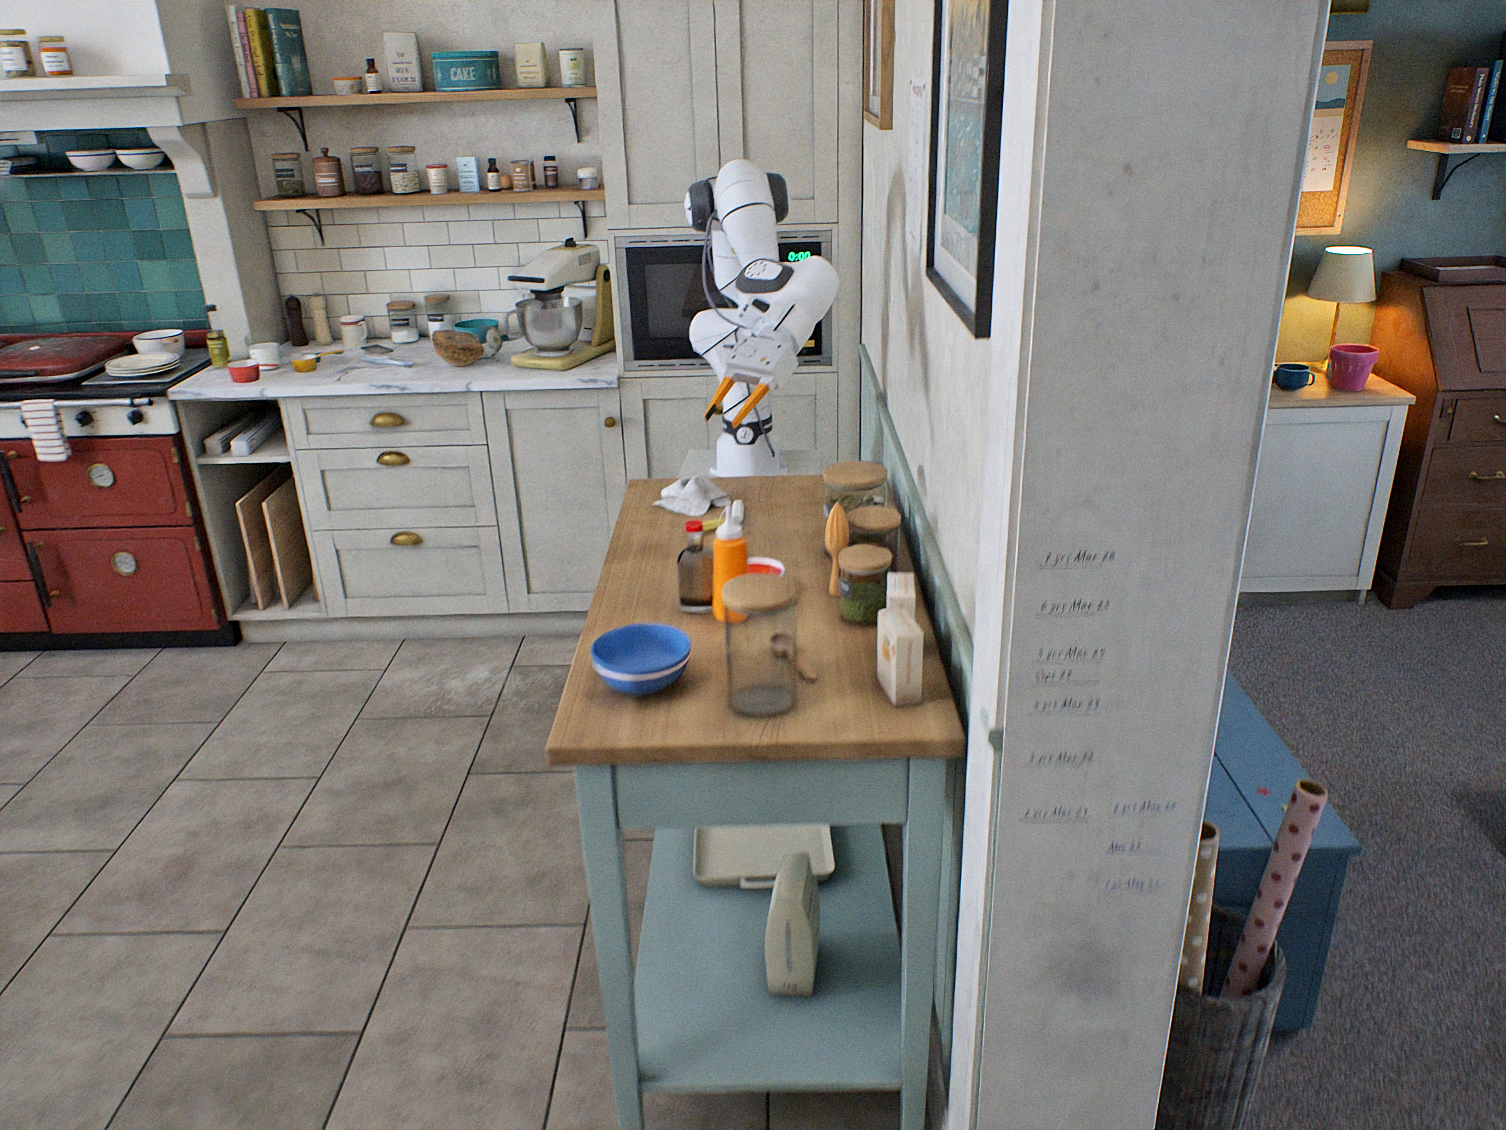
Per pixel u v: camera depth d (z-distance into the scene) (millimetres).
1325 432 3643
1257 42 1100
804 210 3251
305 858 2824
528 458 3563
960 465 1695
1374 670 3506
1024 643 1365
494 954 2501
